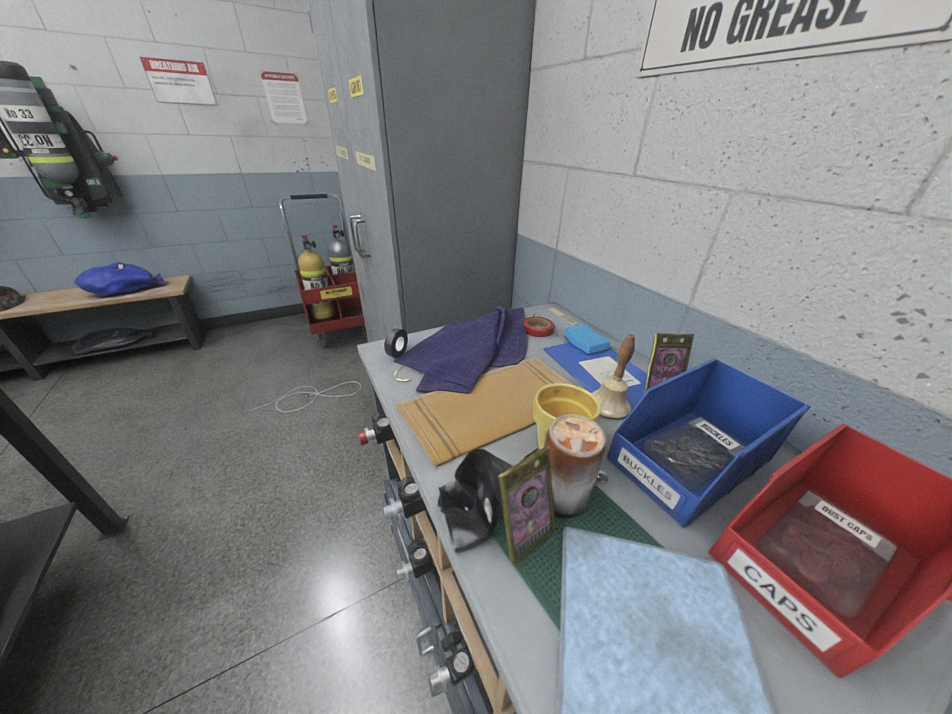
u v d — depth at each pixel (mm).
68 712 971
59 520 1207
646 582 411
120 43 1899
